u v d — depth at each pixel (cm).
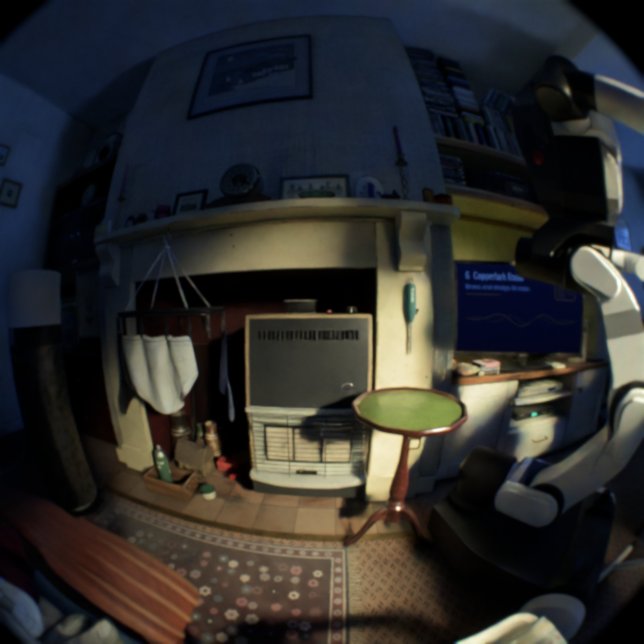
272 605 42.9
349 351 87.2
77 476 62.2
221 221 84.0
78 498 59.7
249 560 60.2
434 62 86.9
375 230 83.8
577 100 14.5
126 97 119.8
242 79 83.7
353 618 38.0
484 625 23.3
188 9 54.7
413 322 85.2
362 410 67.1
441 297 86.8
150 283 106.4
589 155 22.0
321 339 88.0
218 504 88.0
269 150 87.5
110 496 76.9
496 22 42.0
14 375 48.7
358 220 82.8
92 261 124.0
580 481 30.7
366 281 110.5
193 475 95.6
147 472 90.6
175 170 91.5
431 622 31.1
